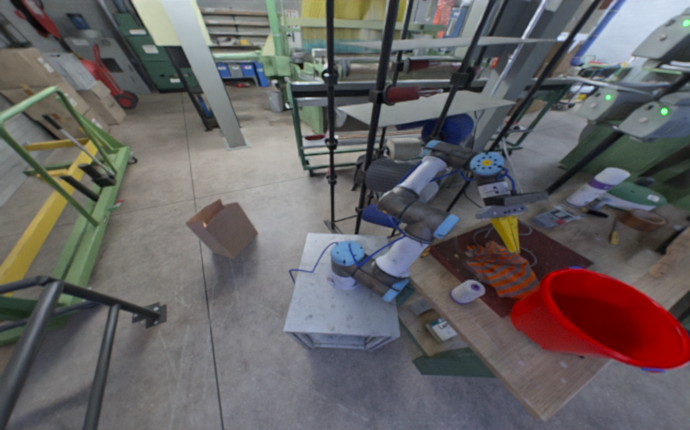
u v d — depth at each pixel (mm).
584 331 494
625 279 630
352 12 3101
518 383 436
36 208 1844
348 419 898
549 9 1180
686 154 3053
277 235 1677
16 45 2707
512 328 518
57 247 1535
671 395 986
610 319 458
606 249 717
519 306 508
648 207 843
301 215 1861
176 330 1141
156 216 1806
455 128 856
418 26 3568
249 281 1370
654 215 799
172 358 1046
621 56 5128
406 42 732
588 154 1202
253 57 3231
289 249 1574
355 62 2764
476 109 887
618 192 883
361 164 1902
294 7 5076
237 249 1503
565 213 817
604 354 348
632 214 793
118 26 3904
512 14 1255
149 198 1987
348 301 672
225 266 1450
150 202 1944
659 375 1043
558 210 830
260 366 1030
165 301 1258
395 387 983
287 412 910
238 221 1448
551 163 2734
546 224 771
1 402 514
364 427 881
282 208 1926
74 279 1145
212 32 4658
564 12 1188
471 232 761
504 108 1630
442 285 600
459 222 1844
